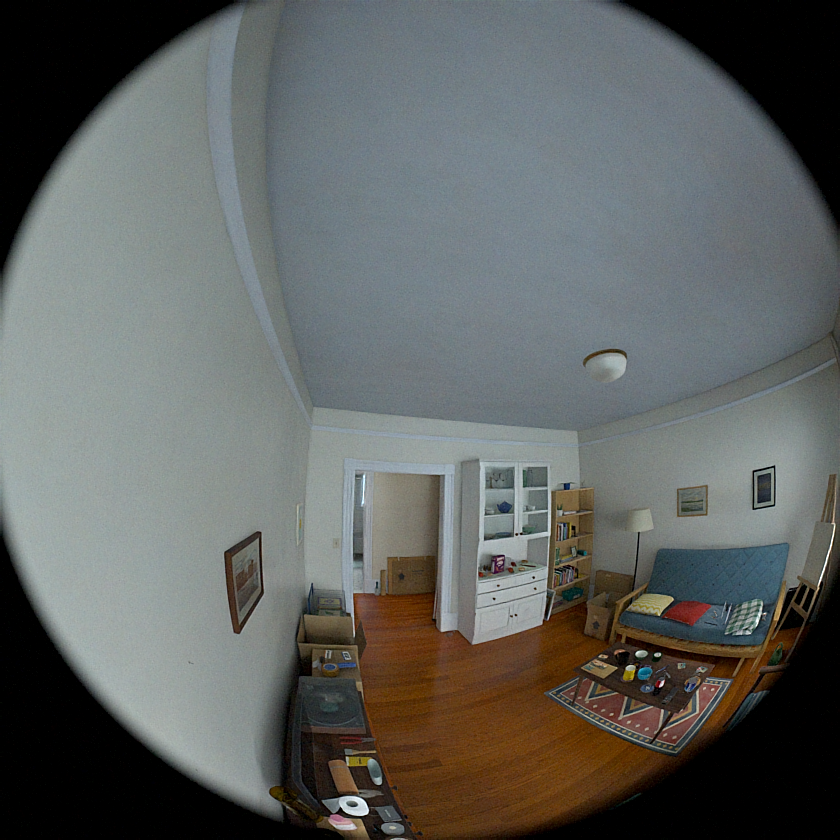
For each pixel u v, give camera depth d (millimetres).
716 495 1735
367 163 553
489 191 642
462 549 2989
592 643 1882
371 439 3100
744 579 924
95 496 159
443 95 358
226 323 600
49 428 83
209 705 201
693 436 2171
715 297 811
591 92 262
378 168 573
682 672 582
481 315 1290
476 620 2407
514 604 2576
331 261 936
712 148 211
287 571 1558
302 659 1340
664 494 2425
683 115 179
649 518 2337
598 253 808
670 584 1748
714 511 1708
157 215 209
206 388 540
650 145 338
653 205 531
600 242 755
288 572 1589
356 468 2943
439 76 304
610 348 1490
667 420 2555
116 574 157
